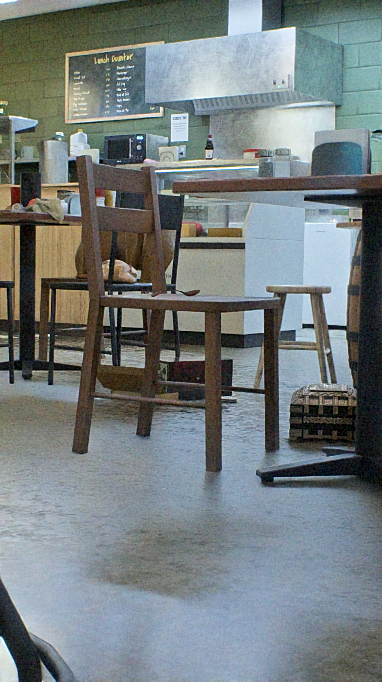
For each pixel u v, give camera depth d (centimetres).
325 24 912.2
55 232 740.8
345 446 315.1
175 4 1000.4
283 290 451.2
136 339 708.5
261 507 235.4
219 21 973.3
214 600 170.6
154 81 913.7
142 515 226.2
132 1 1029.2
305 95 911.3
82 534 209.8
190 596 172.4
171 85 903.7
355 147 237.3
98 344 292.9
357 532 215.1
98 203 488.8
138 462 284.9
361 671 142.0
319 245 855.3
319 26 915.3
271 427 306.5
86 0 1002.2
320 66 871.5
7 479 260.4
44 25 1096.0
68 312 737.9
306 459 293.4
